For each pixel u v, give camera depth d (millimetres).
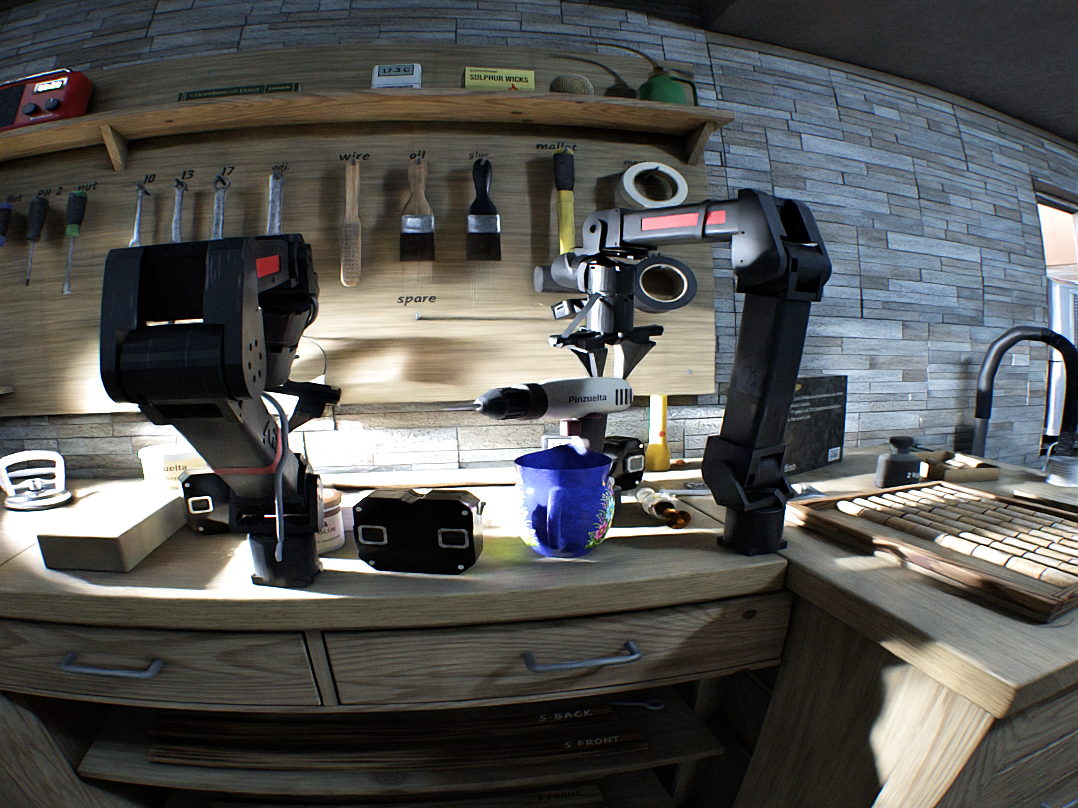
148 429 1010
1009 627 378
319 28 922
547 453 688
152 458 802
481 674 577
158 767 645
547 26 990
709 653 620
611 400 763
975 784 343
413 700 571
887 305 1219
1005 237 1257
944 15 773
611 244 729
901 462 841
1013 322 1300
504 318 1048
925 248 1213
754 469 606
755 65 1075
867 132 1145
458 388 1055
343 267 944
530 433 1129
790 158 1125
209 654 527
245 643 531
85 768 600
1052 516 598
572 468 691
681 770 925
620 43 1023
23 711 538
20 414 921
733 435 620
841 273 1185
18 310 890
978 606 427
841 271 1182
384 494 590
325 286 988
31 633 489
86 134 796
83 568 536
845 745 499
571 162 974
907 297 1223
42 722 601
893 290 1215
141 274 331
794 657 618
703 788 922
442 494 590
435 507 571
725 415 627
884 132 1152
